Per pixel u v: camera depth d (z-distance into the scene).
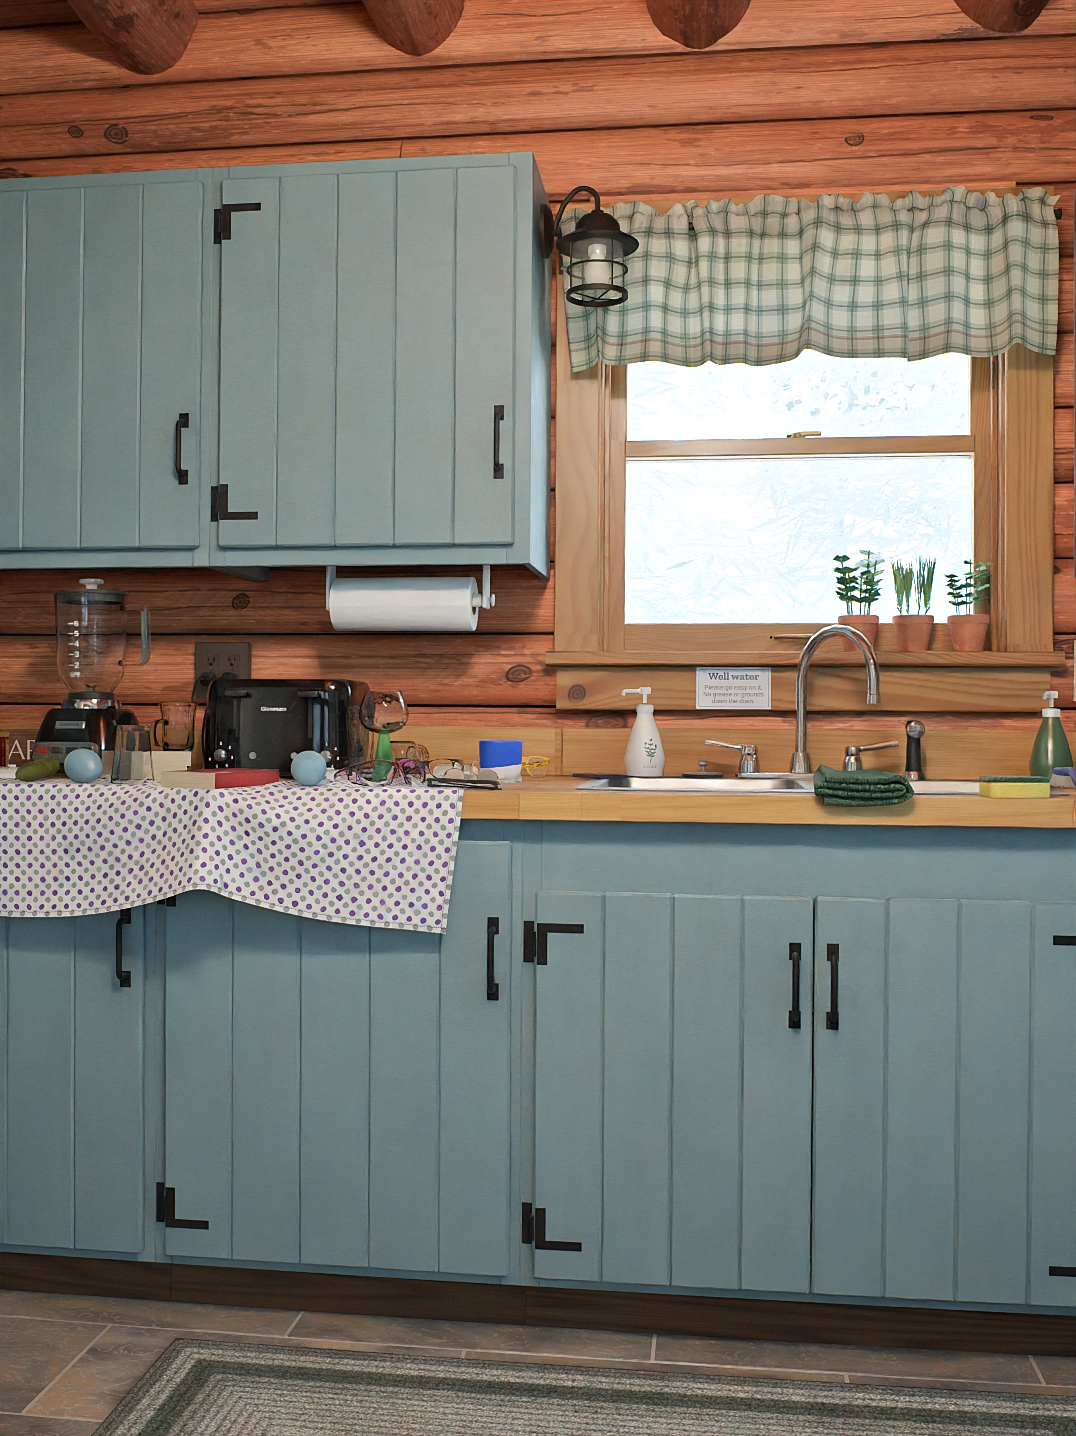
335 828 2.190
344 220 2.554
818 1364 2.168
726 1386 2.077
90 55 2.976
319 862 2.190
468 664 2.859
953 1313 2.214
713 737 2.770
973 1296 2.122
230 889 2.181
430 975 2.234
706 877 2.198
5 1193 2.331
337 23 2.905
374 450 2.546
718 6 2.666
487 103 2.863
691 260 2.733
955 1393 2.054
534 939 2.208
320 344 2.560
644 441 2.862
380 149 2.898
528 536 2.529
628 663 2.766
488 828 2.244
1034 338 2.606
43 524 2.629
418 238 2.536
